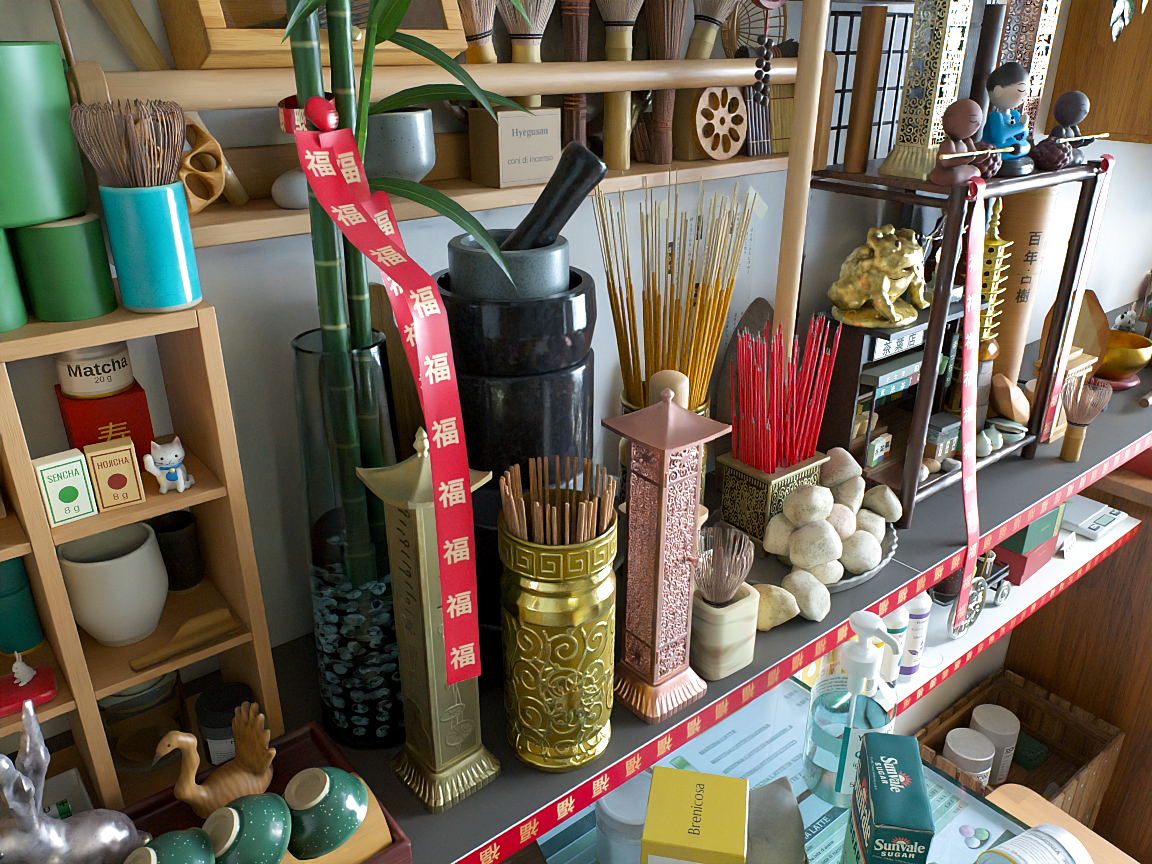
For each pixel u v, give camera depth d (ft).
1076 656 6.377
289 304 2.358
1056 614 6.414
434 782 2.100
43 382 2.049
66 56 1.635
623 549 2.484
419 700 2.062
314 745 2.186
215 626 2.055
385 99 1.763
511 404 2.195
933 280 3.503
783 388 2.985
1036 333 5.334
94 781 2.030
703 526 3.211
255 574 2.009
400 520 1.885
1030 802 4.058
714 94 2.829
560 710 2.126
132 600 1.940
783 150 3.071
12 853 1.666
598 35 2.661
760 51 2.536
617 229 2.994
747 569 2.433
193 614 2.116
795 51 2.983
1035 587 4.979
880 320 3.227
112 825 1.798
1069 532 5.529
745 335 2.835
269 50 1.821
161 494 1.868
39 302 1.650
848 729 2.568
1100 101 4.371
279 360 2.390
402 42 1.720
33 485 1.661
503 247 2.218
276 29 1.828
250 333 2.317
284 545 2.579
